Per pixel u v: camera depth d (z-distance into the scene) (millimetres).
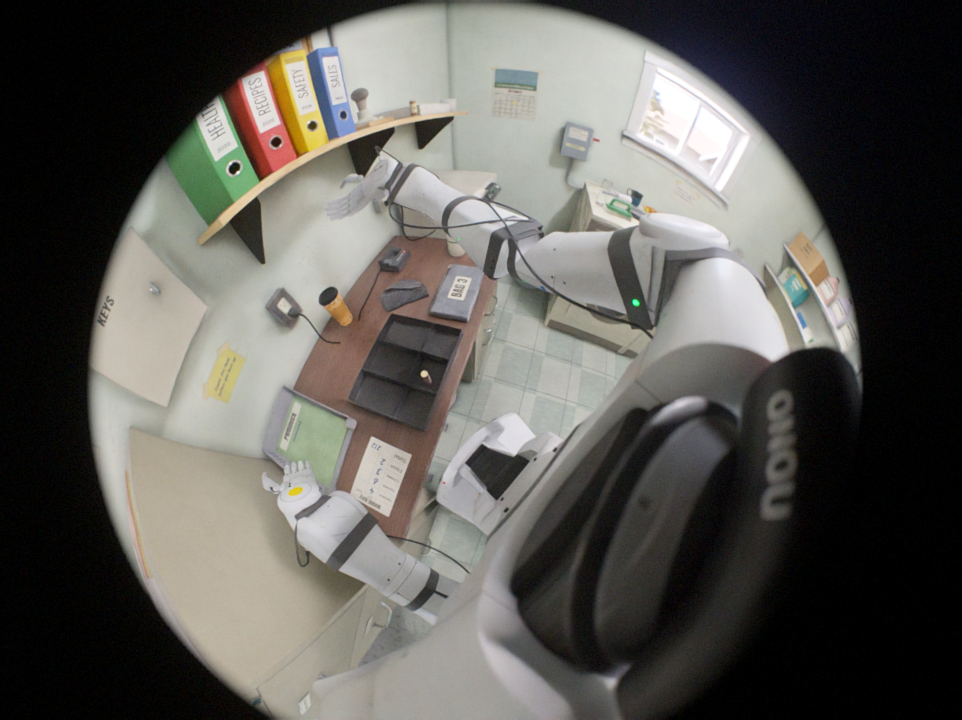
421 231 935
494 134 785
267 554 185
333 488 526
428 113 362
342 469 563
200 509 128
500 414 1387
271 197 269
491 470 584
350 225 635
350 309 762
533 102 491
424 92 385
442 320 734
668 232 96
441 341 701
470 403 1411
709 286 60
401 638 517
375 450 585
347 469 564
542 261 233
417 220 870
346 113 161
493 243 264
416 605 193
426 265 836
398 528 513
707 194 458
